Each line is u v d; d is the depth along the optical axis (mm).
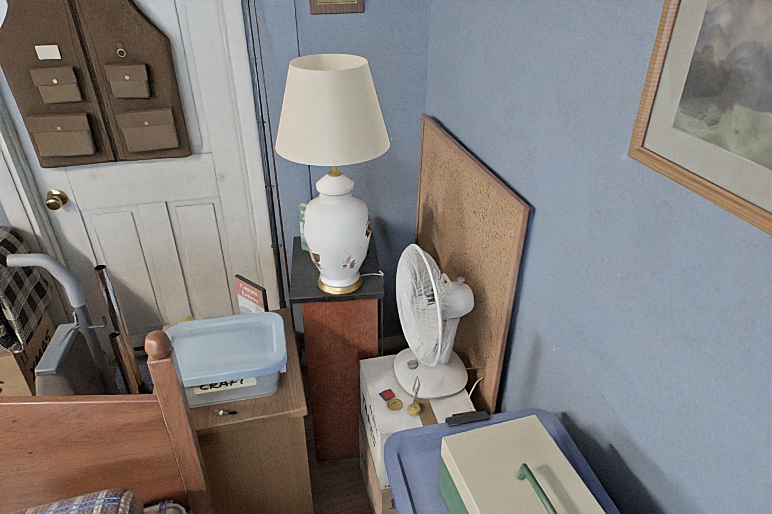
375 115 1423
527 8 1276
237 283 1724
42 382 1387
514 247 1409
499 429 1057
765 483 808
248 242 2300
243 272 2369
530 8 1263
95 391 1521
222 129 2034
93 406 1171
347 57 1488
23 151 1918
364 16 1868
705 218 846
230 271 2364
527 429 1057
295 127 1388
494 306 1586
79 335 1525
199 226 2215
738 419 838
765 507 815
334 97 1341
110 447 1240
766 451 799
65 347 1443
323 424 2030
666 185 916
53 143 1843
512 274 1438
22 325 1744
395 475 1138
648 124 919
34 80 1748
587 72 1085
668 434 993
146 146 1922
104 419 1195
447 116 1871
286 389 1559
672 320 943
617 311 1088
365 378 1749
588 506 920
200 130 2028
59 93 1785
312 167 2104
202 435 1477
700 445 921
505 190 1419
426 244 2141
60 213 2056
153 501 1363
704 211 846
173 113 1908
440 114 1937
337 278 1687
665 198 922
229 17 1764
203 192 2142
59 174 1984
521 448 1019
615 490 1181
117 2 1709
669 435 991
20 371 1859
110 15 1723
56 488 1265
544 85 1244
